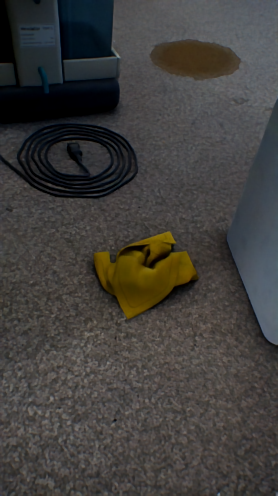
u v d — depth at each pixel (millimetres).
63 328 569
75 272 637
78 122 922
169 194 790
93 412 499
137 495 448
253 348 582
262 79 1164
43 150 838
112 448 475
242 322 609
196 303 622
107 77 914
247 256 627
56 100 880
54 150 843
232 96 1082
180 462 474
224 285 652
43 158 821
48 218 710
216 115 1009
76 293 610
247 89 1116
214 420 509
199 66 1176
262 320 590
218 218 758
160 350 563
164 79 1105
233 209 780
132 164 841
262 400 533
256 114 1031
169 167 848
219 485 464
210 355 566
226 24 1410
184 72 1142
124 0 1453
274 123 527
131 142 894
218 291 643
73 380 522
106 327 577
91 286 622
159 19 1378
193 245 704
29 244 665
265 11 1523
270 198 545
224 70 1175
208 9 1485
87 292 614
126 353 554
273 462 486
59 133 881
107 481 454
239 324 606
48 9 763
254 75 1176
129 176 814
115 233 703
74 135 887
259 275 590
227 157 894
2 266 630
